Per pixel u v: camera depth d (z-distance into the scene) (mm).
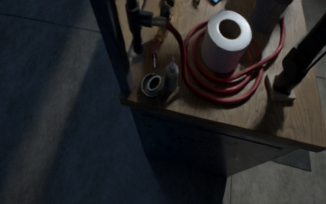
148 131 873
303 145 549
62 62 1734
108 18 353
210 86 593
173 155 1155
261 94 597
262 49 669
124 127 1474
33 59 1754
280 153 701
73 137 1448
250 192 1275
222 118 567
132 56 664
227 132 661
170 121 705
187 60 635
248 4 761
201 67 623
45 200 1274
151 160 1371
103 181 1319
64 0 2073
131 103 609
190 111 577
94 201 1268
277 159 1353
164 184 1305
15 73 1694
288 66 498
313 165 1337
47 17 1972
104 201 1268
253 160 844
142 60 656
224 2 767
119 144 1422
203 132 710
